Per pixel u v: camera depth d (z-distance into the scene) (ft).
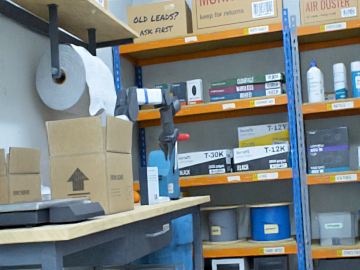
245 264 11.695
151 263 10.447
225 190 13.149
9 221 4.776
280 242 11.422
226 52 13.144
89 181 5.884
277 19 11.556
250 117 13.058
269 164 11.433
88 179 5.887
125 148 6.510
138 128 13.720
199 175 11.675
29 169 6.692
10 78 8.106
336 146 11.133
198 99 11.863
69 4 8.292
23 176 6.567
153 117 11.947
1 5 7.747
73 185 5.921
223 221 12.078
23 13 8.327
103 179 5.853
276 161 11.403
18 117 8.252
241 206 12.135
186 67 13.471
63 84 8.337
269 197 12.895
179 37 11.875
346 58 12.572
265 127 12.130
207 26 11.940
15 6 8.114
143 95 8.134
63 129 5.933
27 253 4.617
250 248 11.359
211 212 12.204
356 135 12.469
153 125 13.526
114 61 12.193
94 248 6.249
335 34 12.072
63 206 4.836
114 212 5.998
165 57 13.505
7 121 7.952
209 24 11.930
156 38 12.250
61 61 8.357
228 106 11.559
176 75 13.526
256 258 11.419
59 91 8.350
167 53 13.247
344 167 11.078
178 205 7.842
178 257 10.529
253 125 13.035
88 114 9.123
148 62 13.606
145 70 13.722
